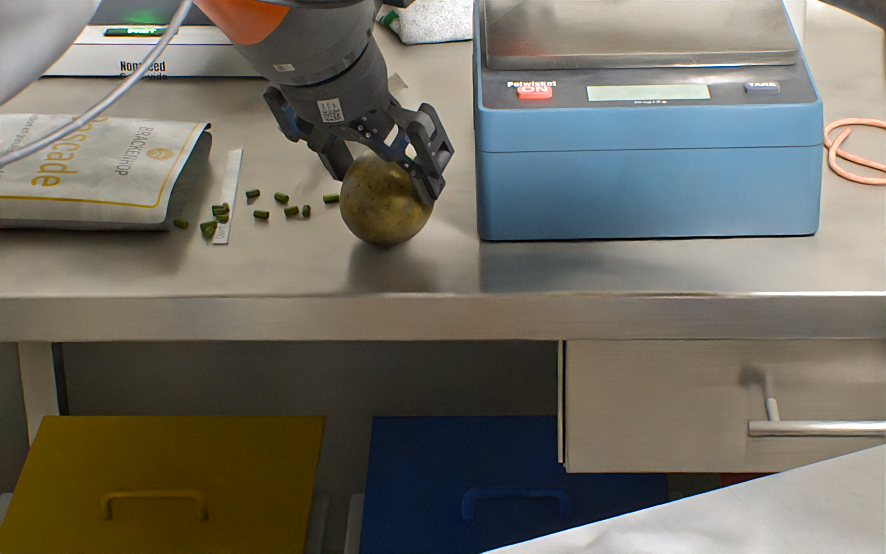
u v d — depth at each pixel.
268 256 1.680
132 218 1.698
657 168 1.660
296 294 1.625
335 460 2.492
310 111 1.564
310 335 1.637
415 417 2.224
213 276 1.652
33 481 2.131
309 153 1.852
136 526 2.057
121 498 2.101
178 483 2.122
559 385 1.700
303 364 2.439
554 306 1.620
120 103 1.959
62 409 2.391
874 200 1.746
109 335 1.643
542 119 1.645
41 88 1.995
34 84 2.004
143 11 1.998
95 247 1.700
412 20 2.059
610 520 1.464
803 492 1.489
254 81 1.999
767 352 1.659
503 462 2.144
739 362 1.663
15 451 2.501
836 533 1.445
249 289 1.632
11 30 0.969
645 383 1.674
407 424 2.212
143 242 1.706
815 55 2.027
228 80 2.002
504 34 1.749
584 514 2.059
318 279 1.644
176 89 1.986
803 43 1.989
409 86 1.980
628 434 1.694
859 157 1.807
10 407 2.476
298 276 1.649
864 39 2.060
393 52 2.056
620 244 1.686
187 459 2.161
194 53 1.989
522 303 1.620
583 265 1.655
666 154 1.655
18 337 1.647
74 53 1.998
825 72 1.989
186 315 1.634
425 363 2.433
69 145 1.777
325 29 1.478
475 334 1.632
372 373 2.441
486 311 1.624
